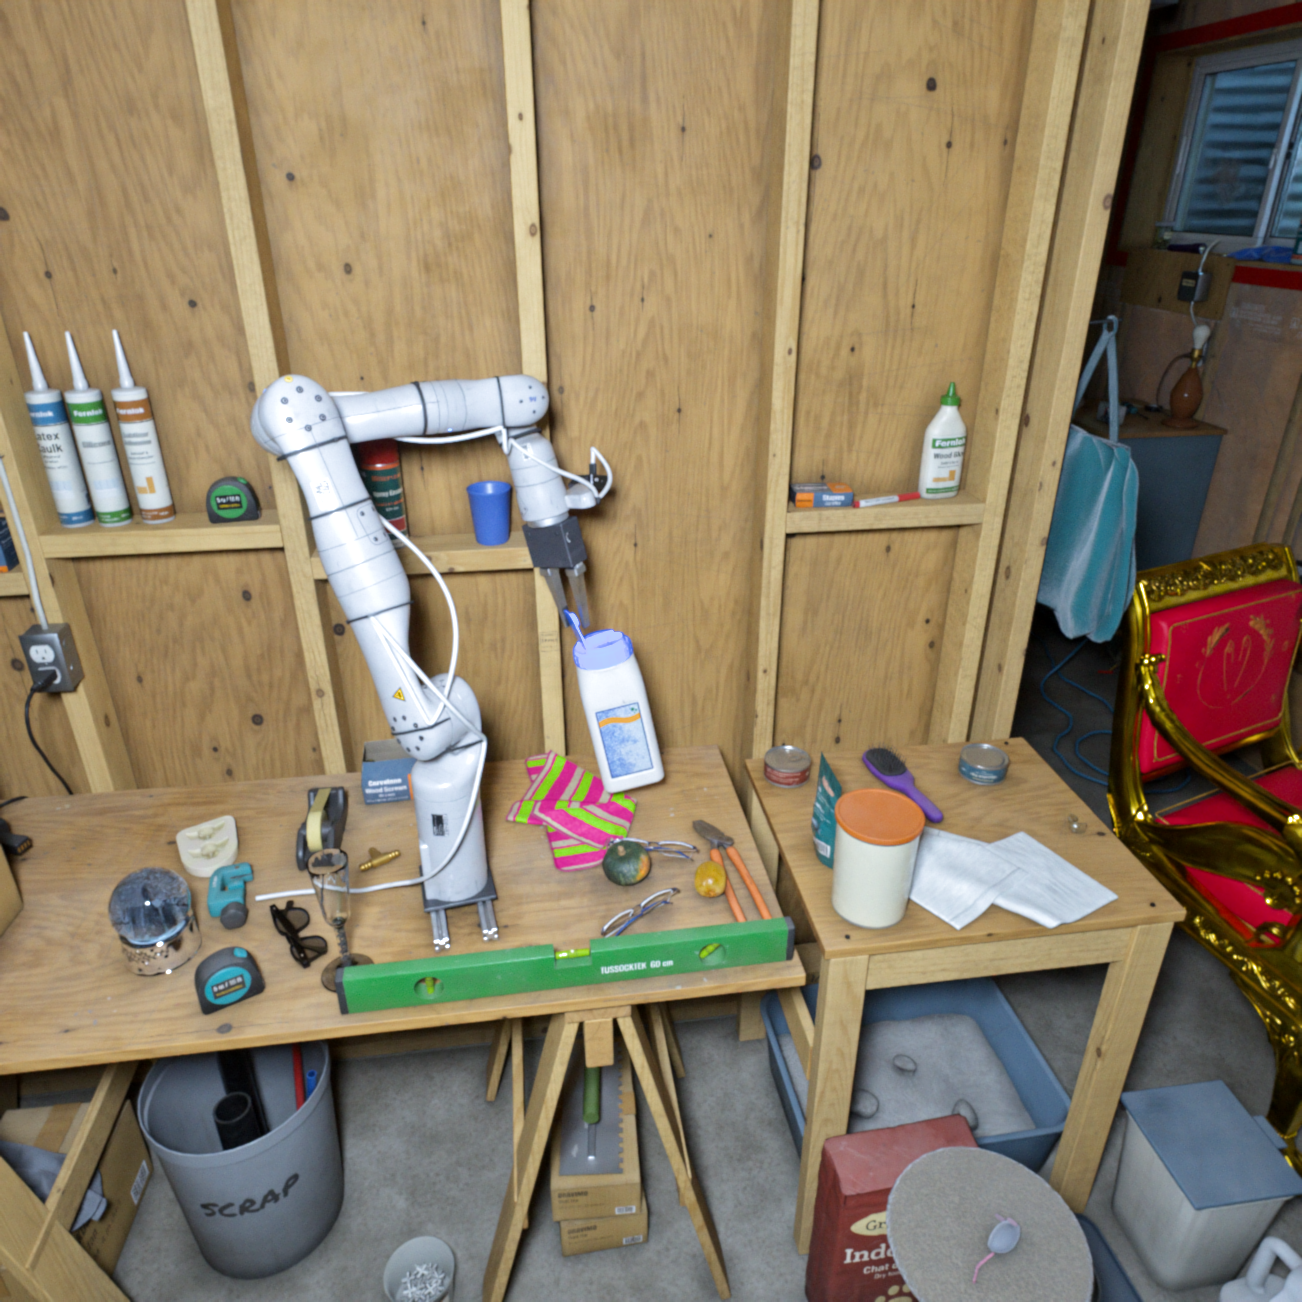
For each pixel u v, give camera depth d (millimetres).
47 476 1488
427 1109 1944
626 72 1403
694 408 1634
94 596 1630
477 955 1220
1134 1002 1507
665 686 1865
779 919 1279
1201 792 2951
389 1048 2058
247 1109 1565
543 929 1344
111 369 1479
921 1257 1156
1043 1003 2192
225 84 1267
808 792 1715
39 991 1243
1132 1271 1651
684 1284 1633
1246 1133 1593
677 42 1395
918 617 1878
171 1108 1653
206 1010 1201
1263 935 1783
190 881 1439
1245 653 2027
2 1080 1797
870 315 1607
